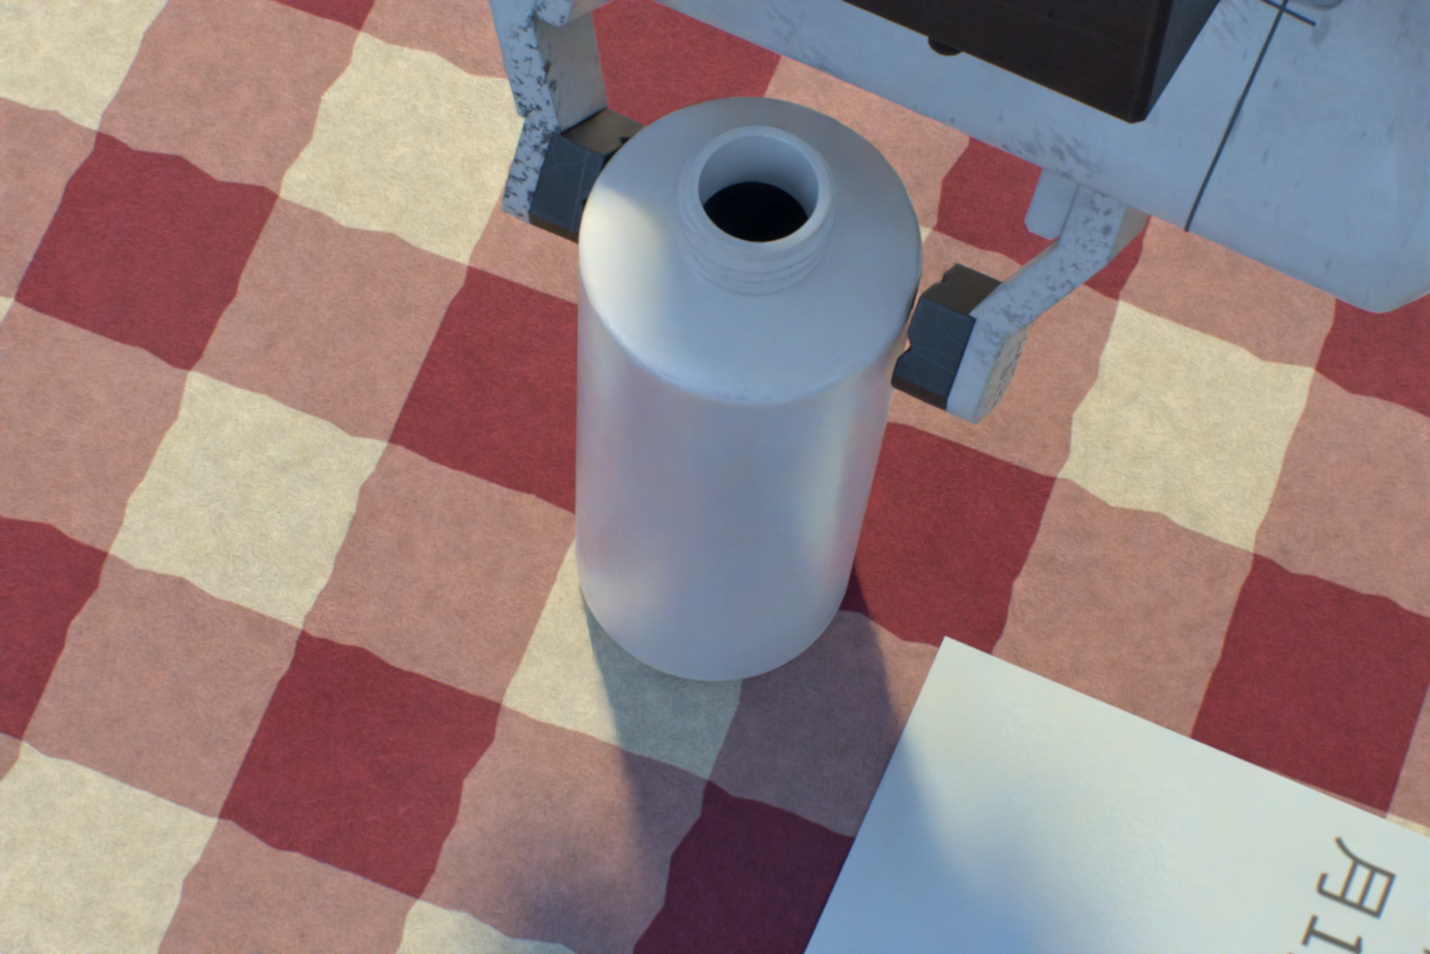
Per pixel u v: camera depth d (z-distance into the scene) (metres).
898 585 0.636
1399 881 0.617
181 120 0.666
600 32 0.677
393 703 0.622
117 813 0.612
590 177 0.513
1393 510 0.646
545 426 0.645
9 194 0.658
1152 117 0.465
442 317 0.652
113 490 0.636
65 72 0.669
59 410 0.641
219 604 0.628
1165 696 0.630
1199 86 0.460
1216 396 0.653
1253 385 0.654
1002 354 0.500
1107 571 0.639
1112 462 0.647
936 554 0.638
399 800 0.615
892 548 0.638
